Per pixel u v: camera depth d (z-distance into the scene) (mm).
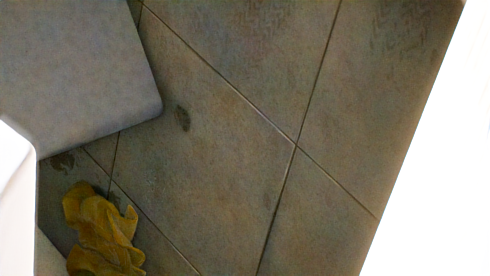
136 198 2299
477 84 356
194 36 1994
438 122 373
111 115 2043
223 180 2053
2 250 67
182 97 2075
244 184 2009
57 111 1992
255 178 1979
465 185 372
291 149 1882
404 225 399
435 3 1558
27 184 75
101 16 2062
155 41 2089
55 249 2607
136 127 2222
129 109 2063
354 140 1760
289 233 1953
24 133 1956
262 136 1930
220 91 1983
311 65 1785
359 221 1807
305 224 1912
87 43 2040
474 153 365
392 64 1652
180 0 1995
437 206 384
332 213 1851
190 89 2049
